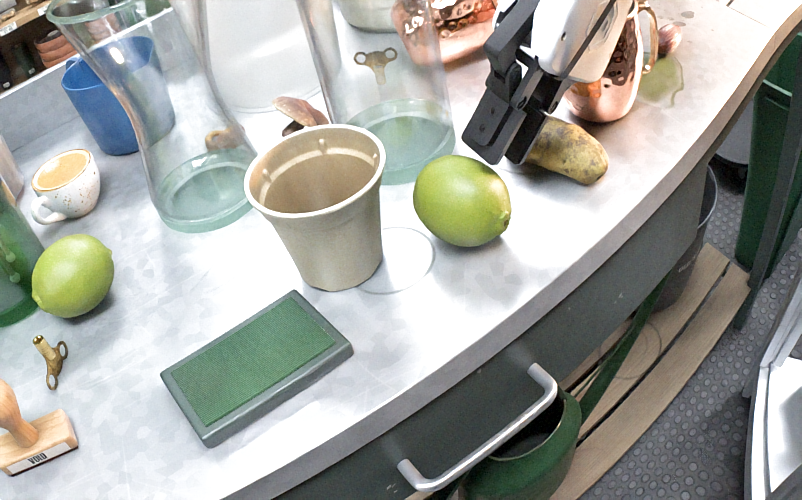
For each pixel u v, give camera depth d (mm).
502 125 396
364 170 462
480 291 412
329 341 404
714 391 933
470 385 410
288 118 664
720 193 1358
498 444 398
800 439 692
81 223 625
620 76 455
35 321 525
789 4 519
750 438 729
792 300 707
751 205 1058
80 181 607
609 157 466
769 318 981
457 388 404
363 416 365
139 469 377
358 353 406
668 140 452
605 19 357
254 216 554
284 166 477
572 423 794
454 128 565
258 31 861
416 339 400
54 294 482
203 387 403
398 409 376
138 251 563
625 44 444
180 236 563
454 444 439
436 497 795
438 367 376
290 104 595
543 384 424
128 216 611
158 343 467
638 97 509
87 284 486
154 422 407
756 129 974
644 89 513
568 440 782
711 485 786
